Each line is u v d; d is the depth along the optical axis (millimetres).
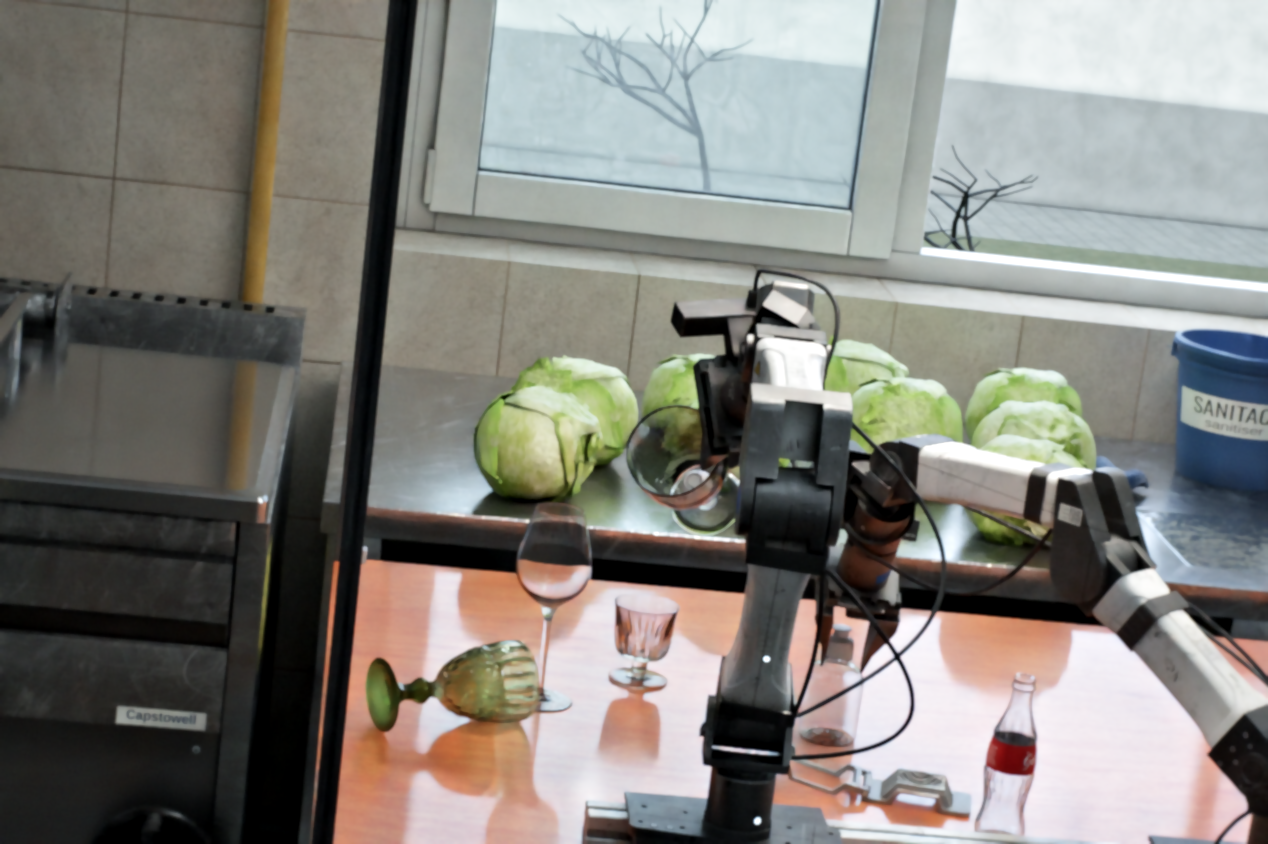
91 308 4229
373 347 2406
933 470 2888
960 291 4750
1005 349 4620
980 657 3445
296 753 4699
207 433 3669
